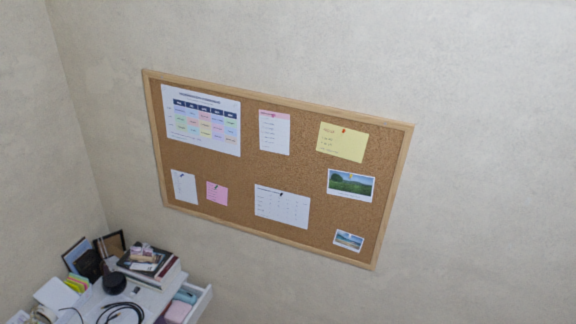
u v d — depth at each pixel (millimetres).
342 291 1483
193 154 1360
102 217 1769
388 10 910
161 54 1201
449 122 998
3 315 1387
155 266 1663
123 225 1770
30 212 1393
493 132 973
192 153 1359
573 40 816
